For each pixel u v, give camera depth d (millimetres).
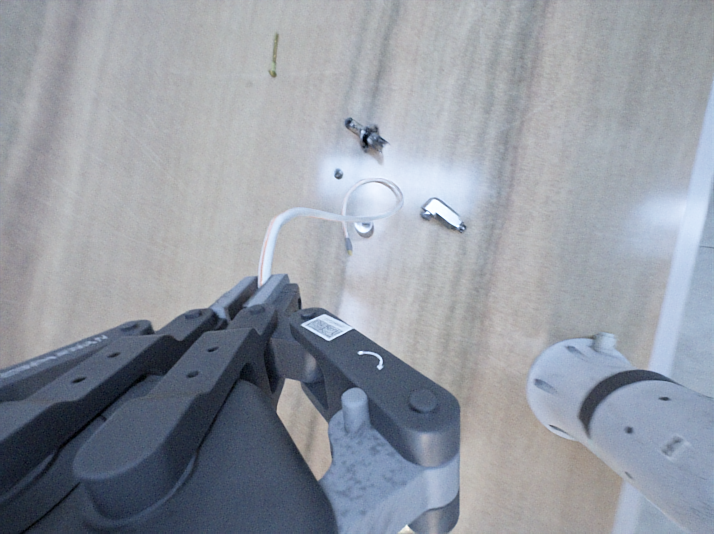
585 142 491
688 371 1271
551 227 498
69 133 576
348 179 528
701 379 1267
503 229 505
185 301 560
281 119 537
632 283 488
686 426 283
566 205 495
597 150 489
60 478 50
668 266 483
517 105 499
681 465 269
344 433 61
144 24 557
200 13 547
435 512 55
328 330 84
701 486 250
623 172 486
